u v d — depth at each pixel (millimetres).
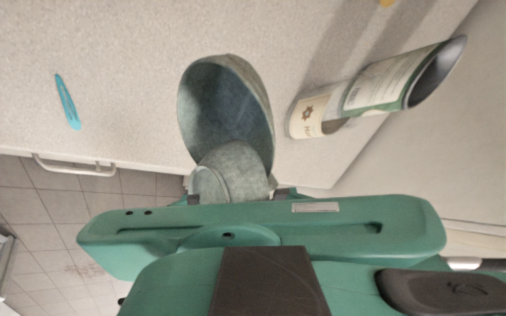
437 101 331
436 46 230
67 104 204
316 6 214
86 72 194
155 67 208
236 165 124
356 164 445
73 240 1065
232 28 205
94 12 168
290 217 98
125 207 1017
